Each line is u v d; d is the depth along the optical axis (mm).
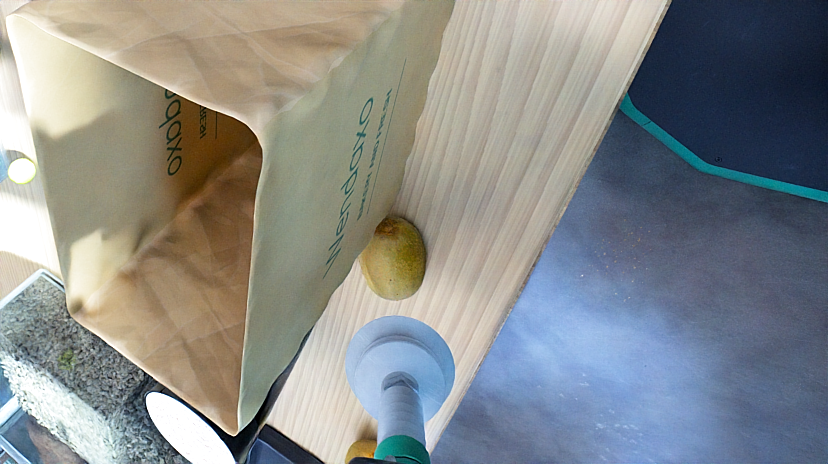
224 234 372
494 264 387
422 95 347
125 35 203
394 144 333
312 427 628
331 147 229
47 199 269
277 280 234
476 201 371
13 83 637
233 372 301
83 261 312
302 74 191
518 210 357
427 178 384
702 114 809
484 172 358
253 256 199
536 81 313
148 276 344
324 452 640
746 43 740
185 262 353
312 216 243
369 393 232
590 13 282
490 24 312
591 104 302
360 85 232
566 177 329
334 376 557
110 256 333
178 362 303
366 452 539
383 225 392
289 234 225
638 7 268
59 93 249
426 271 424
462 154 360
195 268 350
